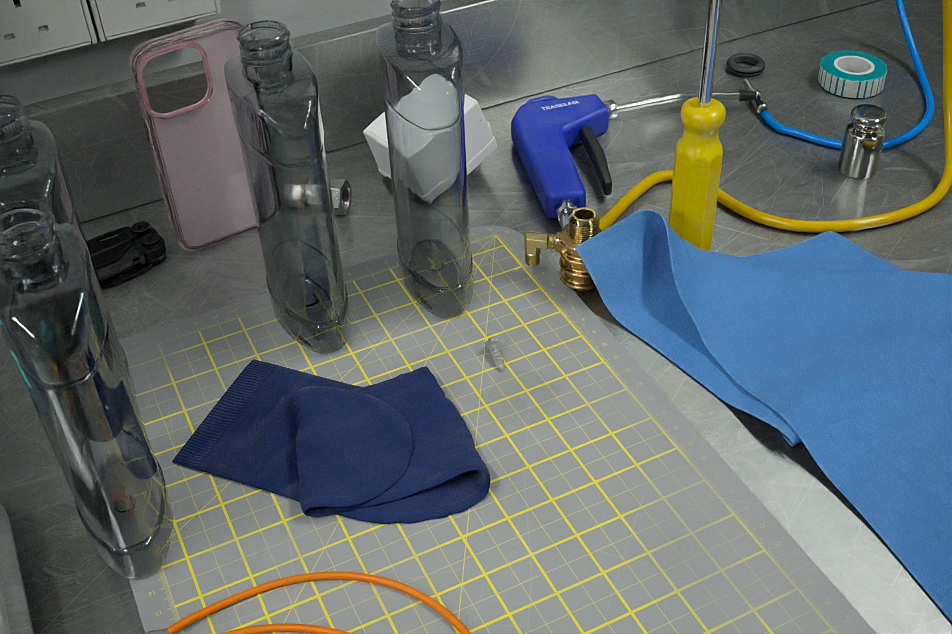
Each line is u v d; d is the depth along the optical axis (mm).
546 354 642
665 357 641
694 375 626
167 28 791
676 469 572
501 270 704
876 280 655
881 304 644
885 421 584
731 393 614
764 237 725
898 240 718
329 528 550
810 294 659
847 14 971
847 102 854
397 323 668
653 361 639
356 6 849
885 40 931
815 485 564
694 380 626
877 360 610
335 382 628
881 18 963
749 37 942
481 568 529
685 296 653
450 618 504
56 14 715
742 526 542
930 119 823
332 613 512
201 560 538
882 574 520
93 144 735
